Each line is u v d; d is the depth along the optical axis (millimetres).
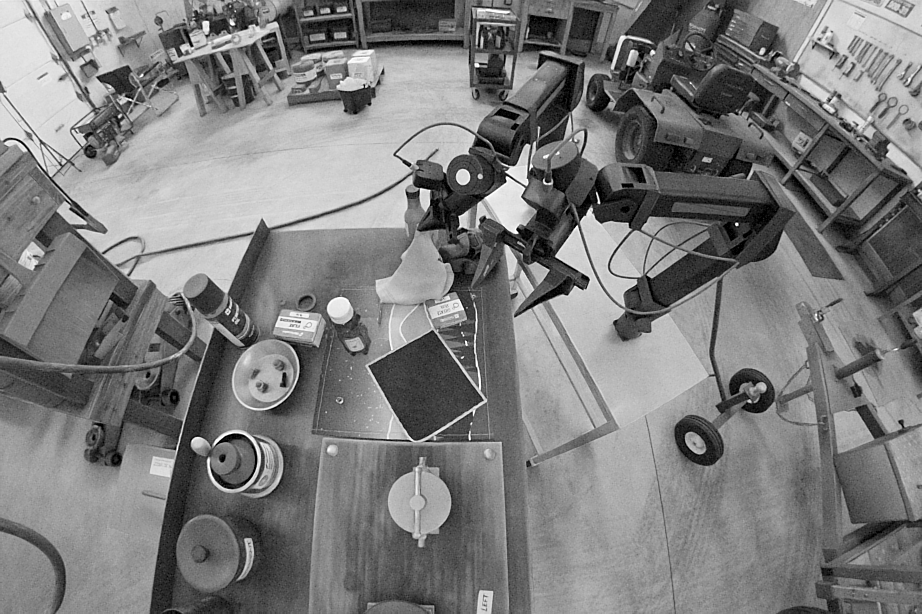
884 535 651
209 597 357
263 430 545
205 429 532
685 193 371
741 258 420
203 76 2633
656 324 734
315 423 562
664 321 740
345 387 604
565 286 409
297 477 507
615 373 663
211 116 3011
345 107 2835
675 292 543
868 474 737
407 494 395
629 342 705
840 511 791
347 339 583
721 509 1174
